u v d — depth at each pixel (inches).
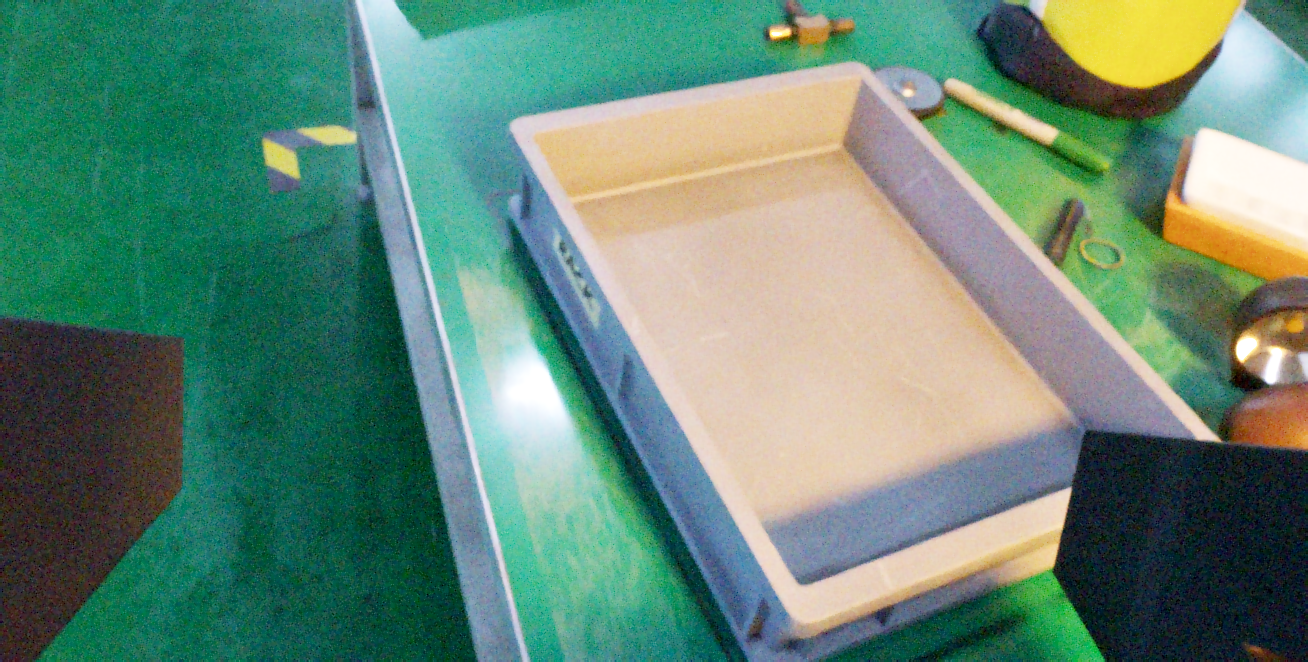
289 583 54.22
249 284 67.31
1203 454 2.32
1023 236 26.50
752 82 29.53
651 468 23.27
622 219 28.80
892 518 23.37
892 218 30.21
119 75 79.53
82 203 70.27
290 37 85.30
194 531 55.51
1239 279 30.77
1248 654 2.14
